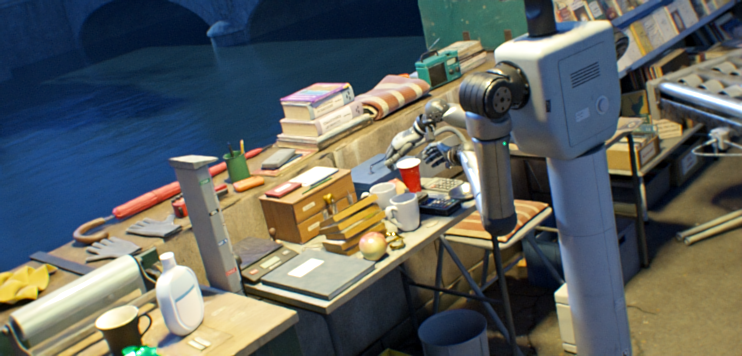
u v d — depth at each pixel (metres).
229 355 2.050
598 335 2.304
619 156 3.932
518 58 2.052
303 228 2.733
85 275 2.332
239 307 2.279
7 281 2.482
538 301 3.569
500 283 2.966
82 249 2.706
